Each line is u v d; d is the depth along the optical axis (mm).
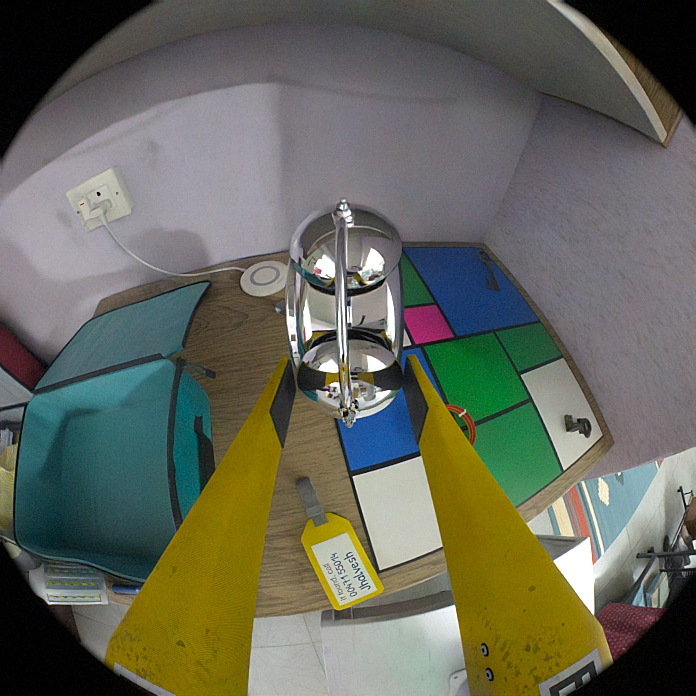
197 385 231
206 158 254
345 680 116
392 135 302
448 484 59
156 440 225
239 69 161
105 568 82
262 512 61
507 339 365
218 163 268
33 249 180
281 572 175
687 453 851
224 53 133
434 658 135
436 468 70
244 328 331
